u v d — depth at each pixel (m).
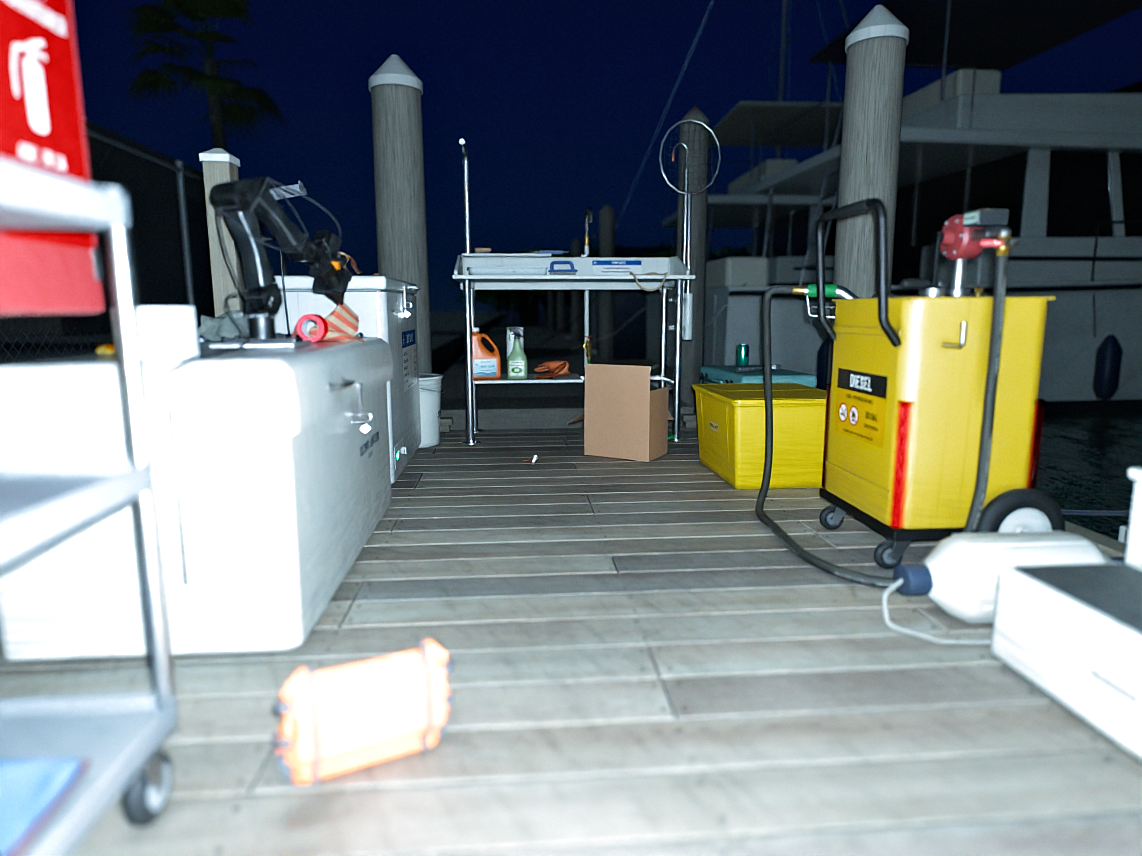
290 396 1.395
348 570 1.923
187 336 1.471
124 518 1.406
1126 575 1.399
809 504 2.663
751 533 2.320
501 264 4.231
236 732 1.237
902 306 1.871
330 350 1.791
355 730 1.074
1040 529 1.909
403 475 3.143
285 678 1.416
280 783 1.102
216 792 1.082
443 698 1.148
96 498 0.840
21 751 0.937
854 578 1.893
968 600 1.598
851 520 2.457
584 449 3.561
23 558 1.404
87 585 1.422
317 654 1.516
